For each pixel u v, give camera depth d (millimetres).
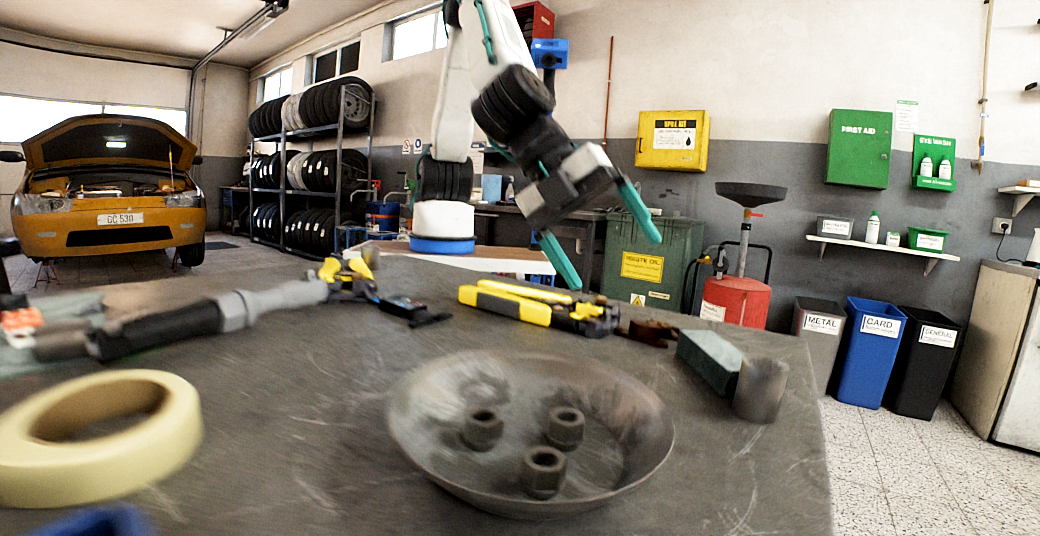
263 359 306
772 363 276
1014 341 1319
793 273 2391
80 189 2573
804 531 157
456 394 248
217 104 6658
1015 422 1290
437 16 4142
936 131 1807
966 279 1778
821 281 2295
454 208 983
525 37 3152
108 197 2516
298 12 4664
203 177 6700
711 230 2673
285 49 6067
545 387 268
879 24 1901
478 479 181
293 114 4633
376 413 250
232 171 7148
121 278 3201
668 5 2658
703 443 237
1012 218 1599
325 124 4387
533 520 171
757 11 2323
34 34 4000
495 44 475
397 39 4590
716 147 2599
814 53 2165
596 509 179
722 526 166
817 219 2280
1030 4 1446
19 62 3913
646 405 223
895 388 1782
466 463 193
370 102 4427
